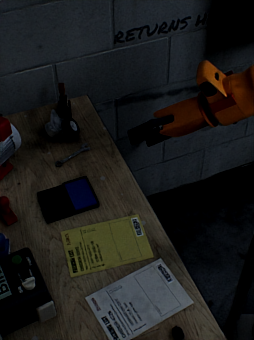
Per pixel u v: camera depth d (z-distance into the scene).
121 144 1.922
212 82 0.895
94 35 1.535
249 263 1.529
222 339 1.068
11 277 1.051
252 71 0.888
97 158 1.449
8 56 1.467
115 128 1.855
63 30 1.480
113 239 1.248
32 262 1.077
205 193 2.394
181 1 1.577
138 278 1.170
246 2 1.542
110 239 1.248
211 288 2.136
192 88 1.865
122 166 1.426
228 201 2.470
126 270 1.188
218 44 1.765
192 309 1.117
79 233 1.261
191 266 2.213
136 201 1.335
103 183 1.381
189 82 1.837
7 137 1.358
